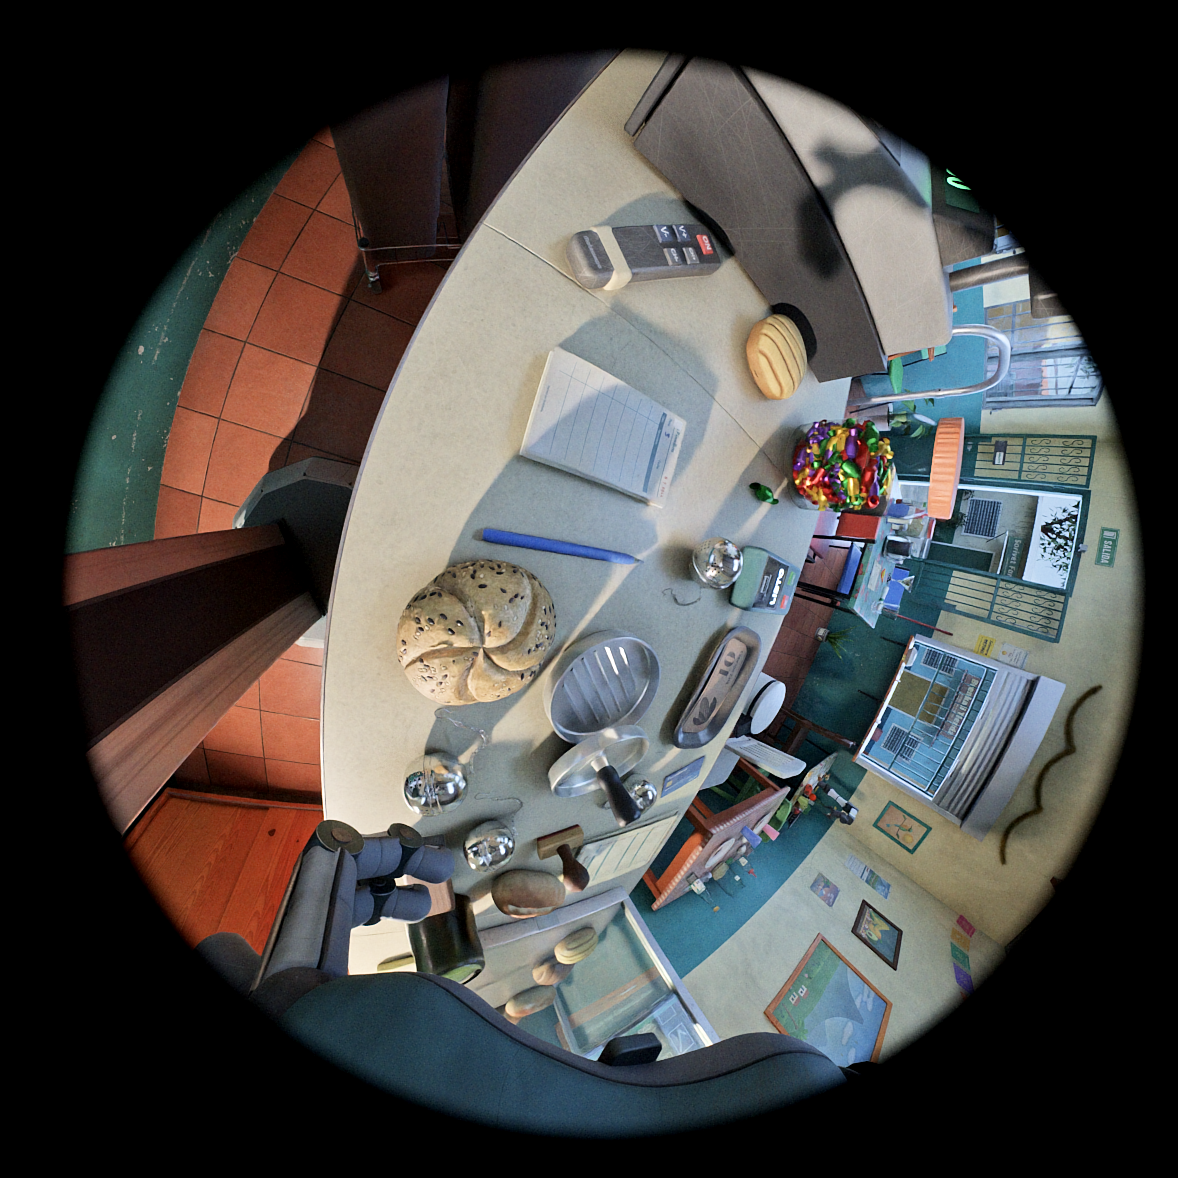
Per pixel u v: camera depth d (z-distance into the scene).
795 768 1.291
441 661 0.150
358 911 0.056
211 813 0.568
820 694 2.948
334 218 0.452
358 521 0.149
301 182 0.357
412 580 0.174
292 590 0.510
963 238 0.097
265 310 0.465
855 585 1.201
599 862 0.381
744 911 1.300
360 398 0.695
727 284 0.220
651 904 1.272
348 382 0.662
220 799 0.616
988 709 1.550
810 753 2.839
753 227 0.170
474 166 0.344
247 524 0.478
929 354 1.189
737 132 0.101
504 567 0.172
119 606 0.147
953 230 0.097
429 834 0.229
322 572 0.601
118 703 0.125
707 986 0.855
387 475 0.150
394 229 0.427
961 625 1.912
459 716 0.216
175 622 0.215
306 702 0.827
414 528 0.167
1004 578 1.612
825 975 0.891
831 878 1.613
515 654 0.171
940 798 1.651
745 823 1.374
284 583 0.487
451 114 0.306
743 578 0.317
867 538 0.979
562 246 0.149
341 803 0.179
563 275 0.157
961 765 1.604
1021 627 1.482
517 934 0.324
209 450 0.503
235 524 0.465
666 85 0.083
